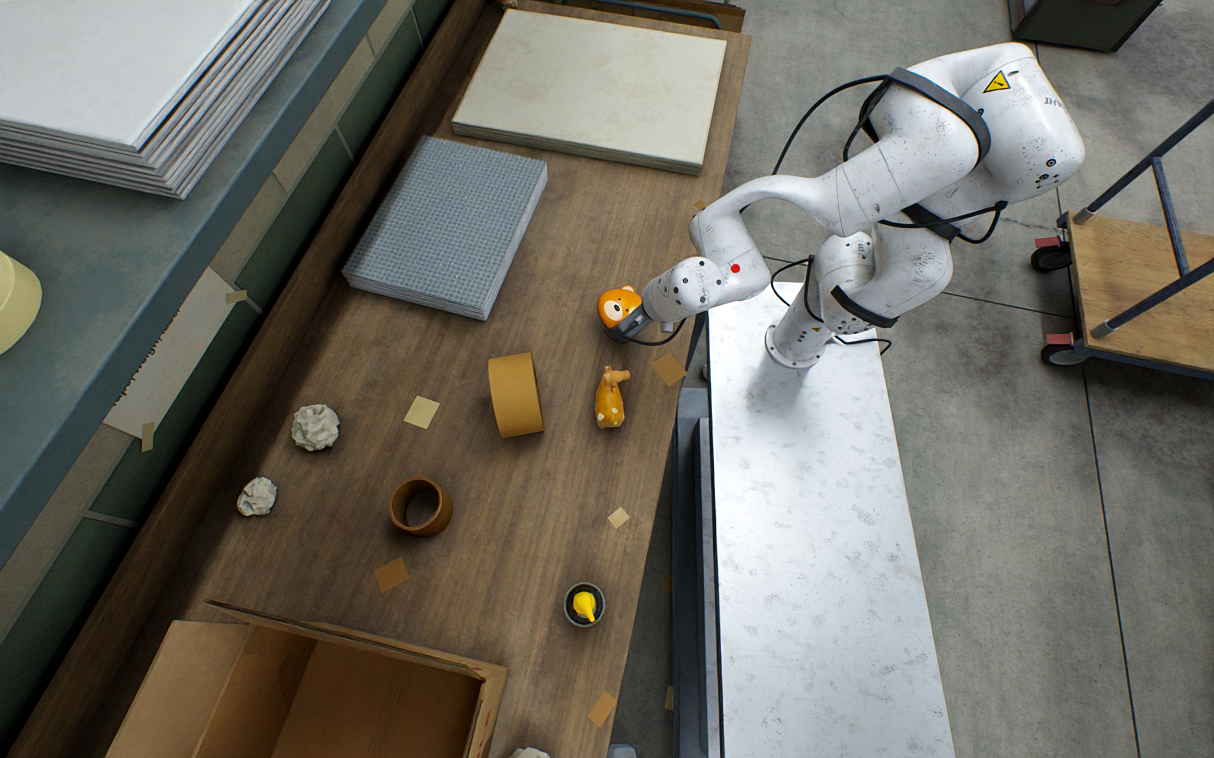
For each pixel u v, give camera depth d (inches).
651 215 47.04
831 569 37.37
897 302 30.73
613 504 36.43
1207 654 63.06
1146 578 66.58
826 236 88.88
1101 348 69.74
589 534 35.60
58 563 29.24
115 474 31.30
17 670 28.39
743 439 41.34
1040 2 103.34
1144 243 76.61
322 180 42.97
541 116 50.21
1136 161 96.24
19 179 19.25
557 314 42.75
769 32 111.21
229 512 36.12
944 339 80.75
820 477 40.11
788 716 33.69
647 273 44.44
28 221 18.45
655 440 38.36
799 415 42.19
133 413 31.46
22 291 16.49
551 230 46.30
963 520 69.48
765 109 101.55
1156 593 65.85
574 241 45.81
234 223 19.73
